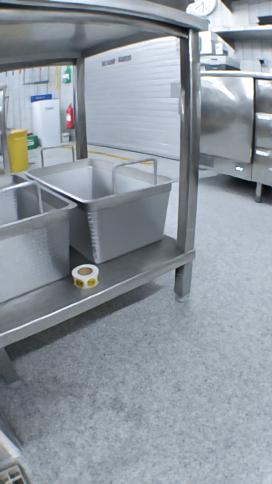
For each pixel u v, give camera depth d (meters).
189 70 0.645
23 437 0.507
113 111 3.758
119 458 0.484
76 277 0.712
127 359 0.760
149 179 0.961
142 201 0.821
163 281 1.097
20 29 0.556
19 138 2.759
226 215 1.685
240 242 1.373
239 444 0.494
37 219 0.632
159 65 2.847
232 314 0.914
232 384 0.663
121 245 0.844
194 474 0.436
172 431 0.551
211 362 0.739
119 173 1.084
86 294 0.700
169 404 0.623
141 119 3.384
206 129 1.950
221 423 0.558
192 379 0.691
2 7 0.328
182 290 0.945
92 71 3.833
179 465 0.462
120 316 0.923
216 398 0.629
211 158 2.034
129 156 3.398
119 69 3.371
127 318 0.914
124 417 0.591
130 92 3.370
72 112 4.572
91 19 0.439
